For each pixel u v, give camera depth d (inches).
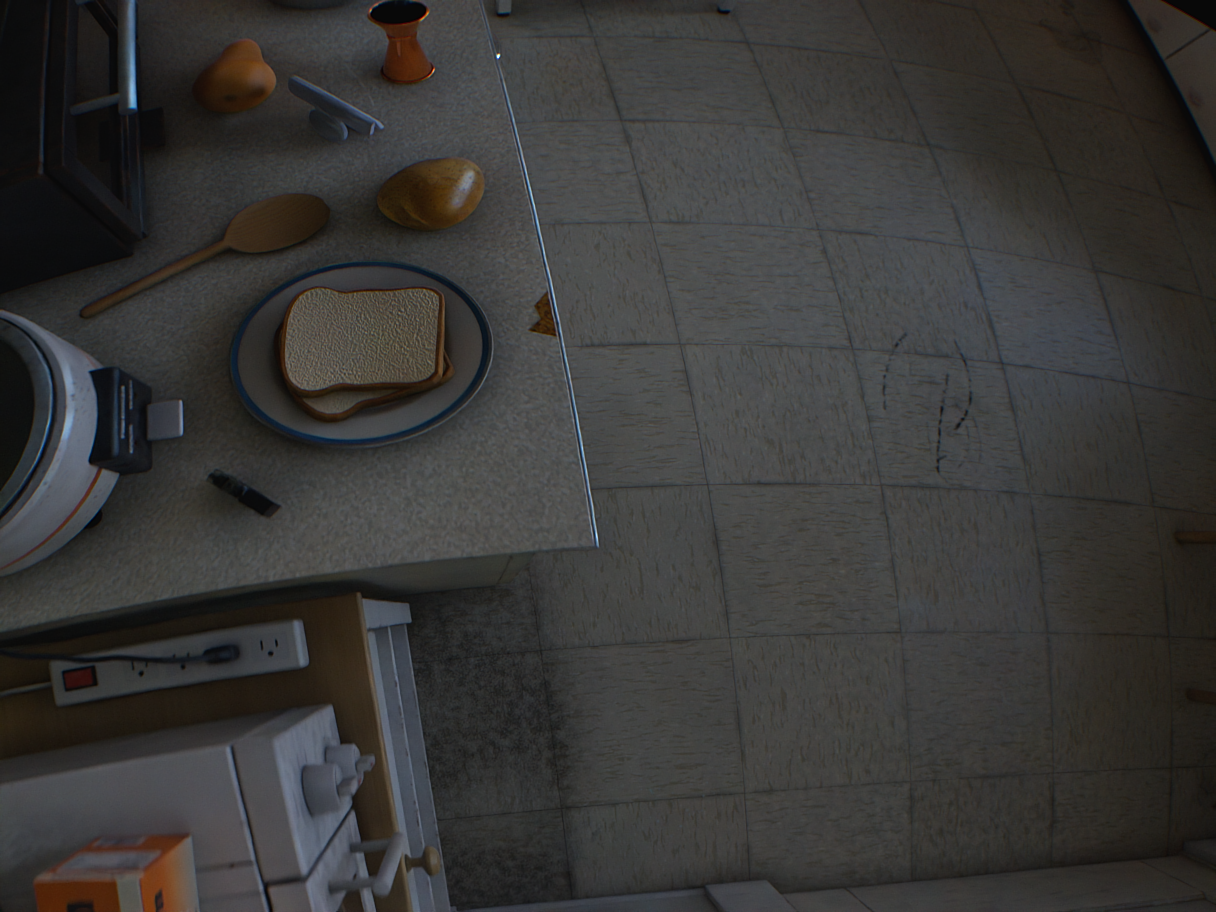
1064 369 52.73
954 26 38.28
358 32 19.10
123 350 24.44
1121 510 56.85
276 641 32.04
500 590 61.27
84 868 22.09
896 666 62.47
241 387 24.45
